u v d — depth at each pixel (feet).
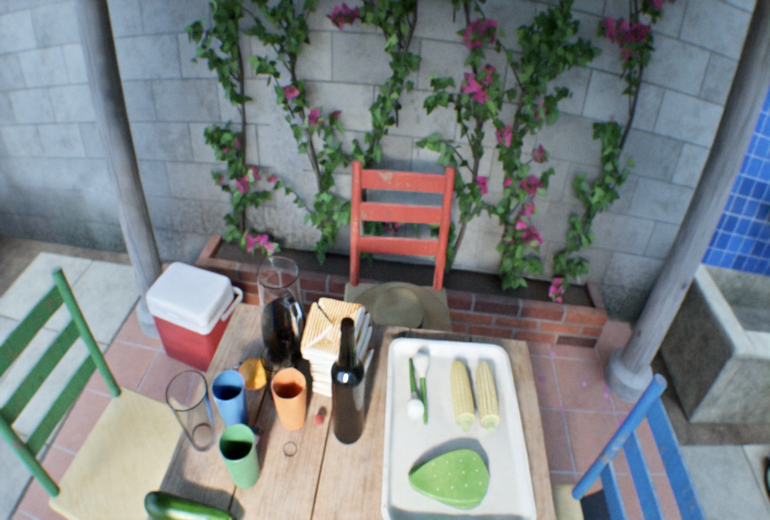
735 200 5.863
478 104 5.408
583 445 5.671
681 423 5.900
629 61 4.848
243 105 6.158
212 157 6.927
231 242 7.774
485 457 2.836
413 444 2.900
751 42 3.529
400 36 5.399
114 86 4.768
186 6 5.587
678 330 6.518
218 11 5.054
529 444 2.922
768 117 5.032
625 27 4.542
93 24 4.234
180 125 6.656
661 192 6.219
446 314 5.240
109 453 3.592
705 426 5.829
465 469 2.648
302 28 5.384
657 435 2.651
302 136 6.571
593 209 6.202
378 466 2.777
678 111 5.479
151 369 6.255
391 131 6.369
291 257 7.529
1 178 7.653
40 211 8.024
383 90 5.764
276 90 5.550
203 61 6.038
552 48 5.025
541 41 4.978
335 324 3.013
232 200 6.983
